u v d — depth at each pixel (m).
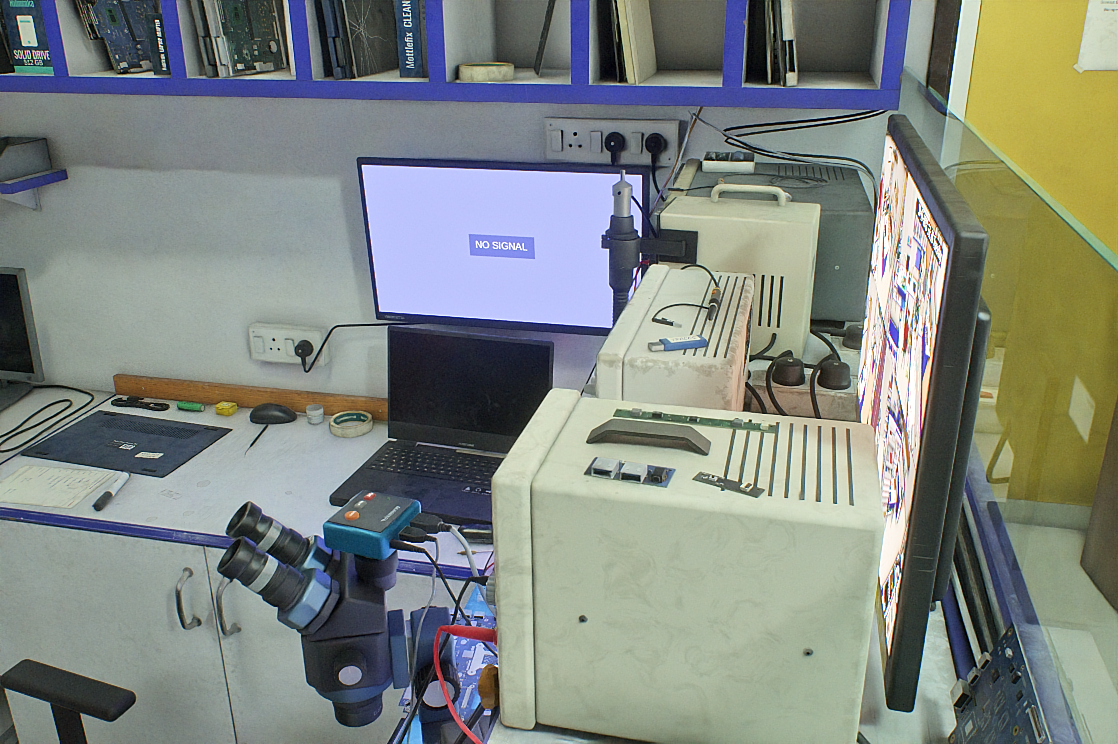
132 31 1.808
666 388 0.888
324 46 1.684
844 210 1.345
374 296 2.032
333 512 1.826
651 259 1.329
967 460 0.645
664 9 1.754
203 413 2.249
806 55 1.727
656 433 0.622
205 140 2.071
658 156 1.828
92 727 2.026
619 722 0.637
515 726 0.655
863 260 1.361
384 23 1.783
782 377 1.132
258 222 2.113
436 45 1.581
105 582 1.864
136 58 1.810
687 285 1.096
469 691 1.347
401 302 2.021
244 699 1.892
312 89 1.657
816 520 0.550
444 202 1.898
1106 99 2.712
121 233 2.204
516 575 0.609
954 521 0.661
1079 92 2.721
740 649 0.593
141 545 1.807
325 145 2.011
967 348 0.546
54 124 2.141
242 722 1.917
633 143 1.824
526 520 0.594
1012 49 2.721
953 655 0.739
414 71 1.668
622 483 0.585
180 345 2.279
